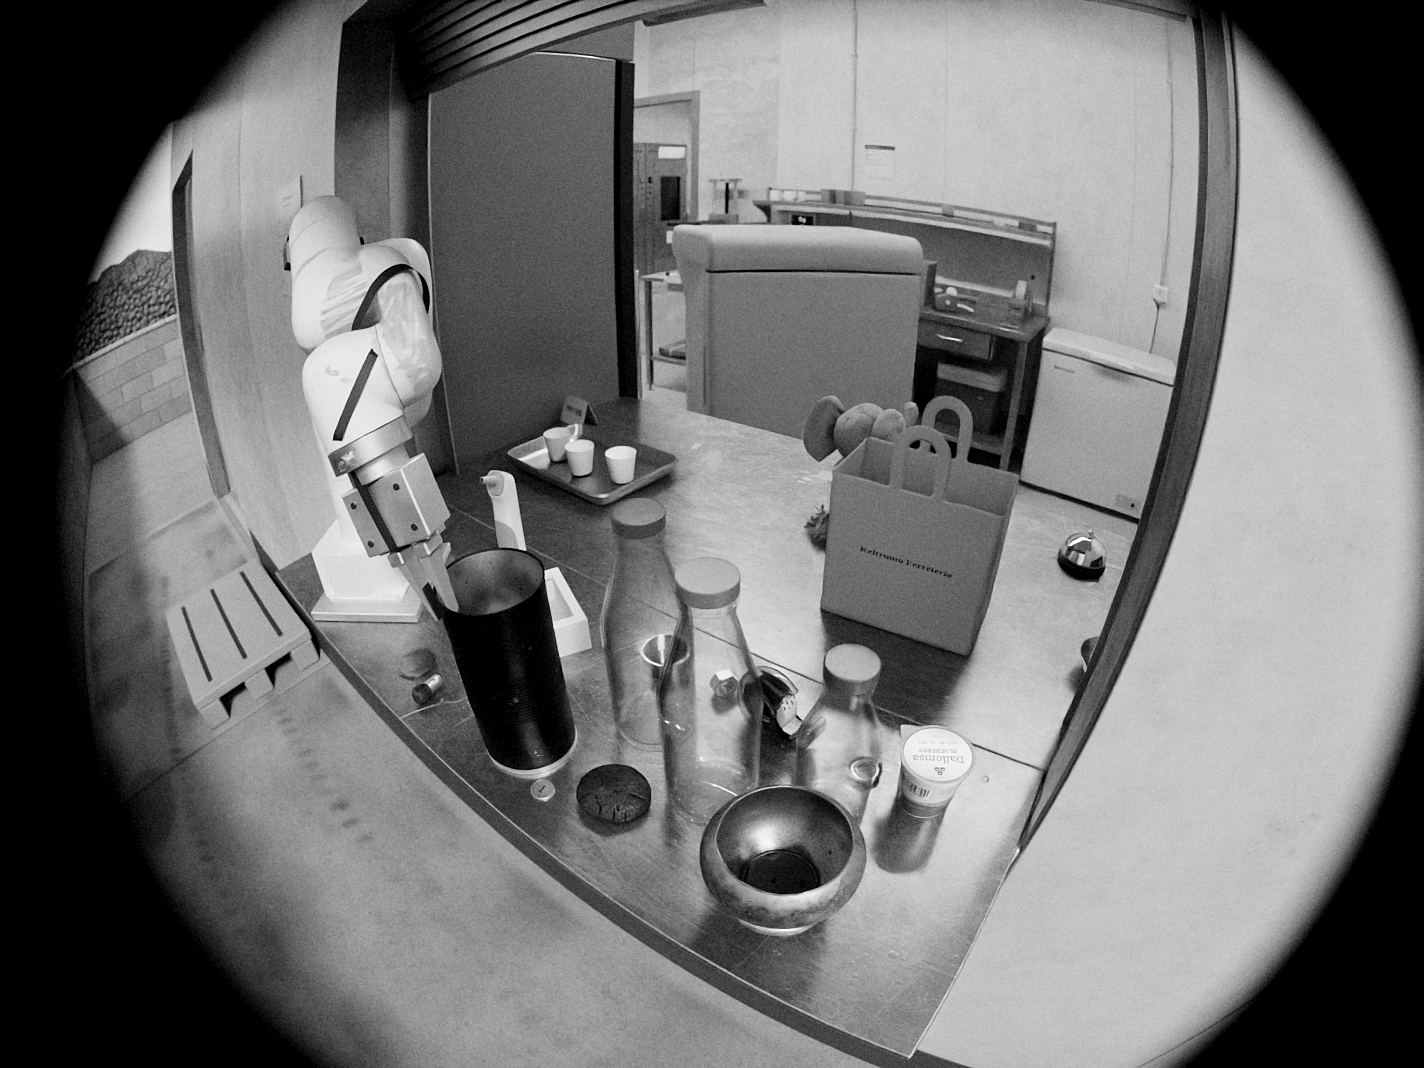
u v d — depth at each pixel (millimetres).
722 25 3613
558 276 1275
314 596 799
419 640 738
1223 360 276
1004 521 653
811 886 459
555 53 1016
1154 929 441
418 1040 895
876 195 3690
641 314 7045
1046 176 3027
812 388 2323
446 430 1115
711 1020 1070
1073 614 808
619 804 534
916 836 522
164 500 3096
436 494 491
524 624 504
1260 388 266
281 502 1591
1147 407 2748
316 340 440
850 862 411
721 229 2119
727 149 4097
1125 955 474
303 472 1288
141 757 1343
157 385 4436
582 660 729
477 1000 1037
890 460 822
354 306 444
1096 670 500
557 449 1184
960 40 2869
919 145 3375
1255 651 318
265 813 1354
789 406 2330
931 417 768
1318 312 223
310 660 1951
